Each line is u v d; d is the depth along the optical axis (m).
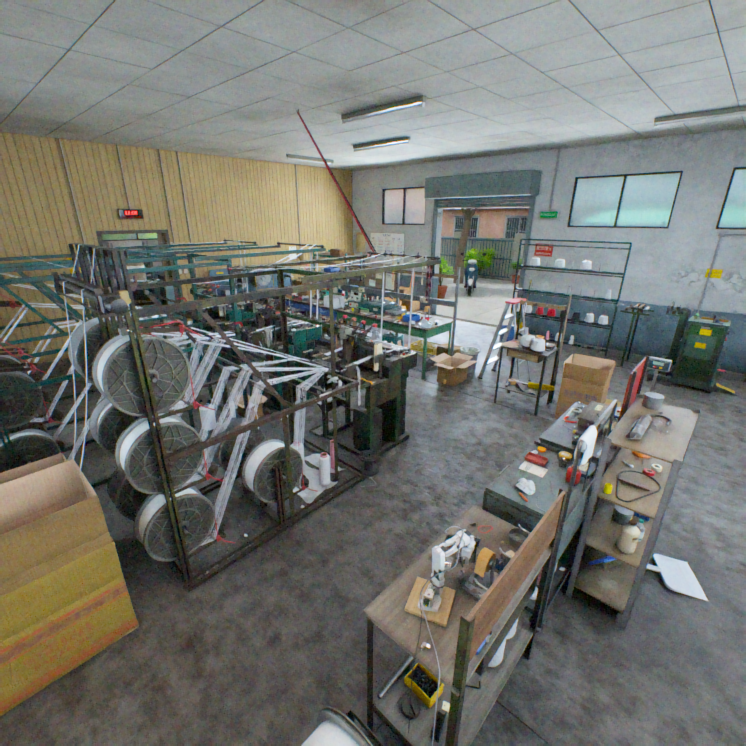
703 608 2.574
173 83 3.788
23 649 2.022
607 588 2.574
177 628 2.453
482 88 3.935
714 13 2.490
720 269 6.270
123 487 2.837
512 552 1.945
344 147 7.263
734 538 3.134
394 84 3.817
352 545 3.071
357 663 2.259
